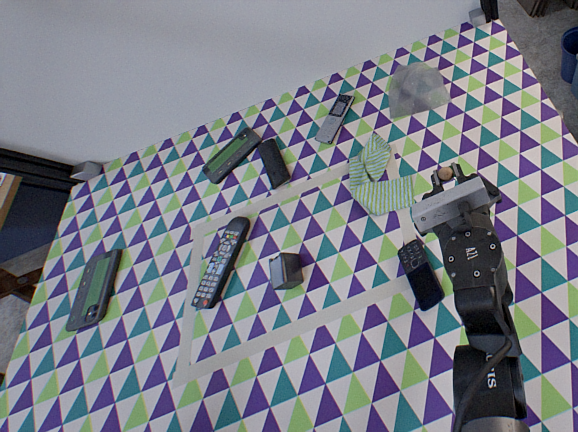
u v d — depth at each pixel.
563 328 0.499
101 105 0.705
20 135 0.697
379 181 0.683
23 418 0.570
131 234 0.725
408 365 0.510
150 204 0.758
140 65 0.660
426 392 0.489
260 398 0.523
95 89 0.670
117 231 0.736
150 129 0.809
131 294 0.653
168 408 0.539
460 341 0.514
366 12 0.745
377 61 0.866
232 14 0.639
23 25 0.533
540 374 0.476
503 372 0.242
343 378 0.517
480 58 0.807
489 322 0.260
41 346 0.631
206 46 0.676
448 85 0.782
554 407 0.455
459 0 0.811
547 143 0.660
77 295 0.660
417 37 0.867
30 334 0.647
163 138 0.849
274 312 0.586
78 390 0.578
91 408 0.559
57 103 0.666
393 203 0.649
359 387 0.507
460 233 0.295
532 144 0.665
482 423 0.216
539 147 0.658
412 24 0.823
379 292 0.572
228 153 0.780
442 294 0.541
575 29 1.401
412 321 0.540
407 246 0.591
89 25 0.567
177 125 0.829
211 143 0.822
